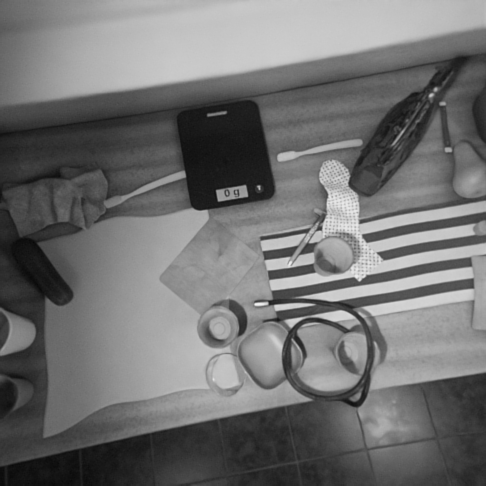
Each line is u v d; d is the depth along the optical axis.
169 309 0.794
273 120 0.888
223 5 0.234
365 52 0.838
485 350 0.777
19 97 0.283
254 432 1.578
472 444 1.572
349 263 0.740
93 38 0.241
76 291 0.802
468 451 1.567
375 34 0.286
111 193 0.850
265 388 0.721
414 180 0.855
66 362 0.772
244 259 0.815
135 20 0.233
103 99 0.828
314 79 0.890
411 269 0.809
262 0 0.236
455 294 0.798
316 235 0.824
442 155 0.867
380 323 0.788
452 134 0.878
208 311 0.716
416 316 0.791
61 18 0.228
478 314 0.778
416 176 0.857
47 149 0.872
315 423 1.585
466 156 0.822
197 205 0.825
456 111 0.890
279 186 0.853
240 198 0.828
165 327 0.786
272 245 0.820
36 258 0.772
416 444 1.570
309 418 1.589
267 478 1.544
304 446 1.568
